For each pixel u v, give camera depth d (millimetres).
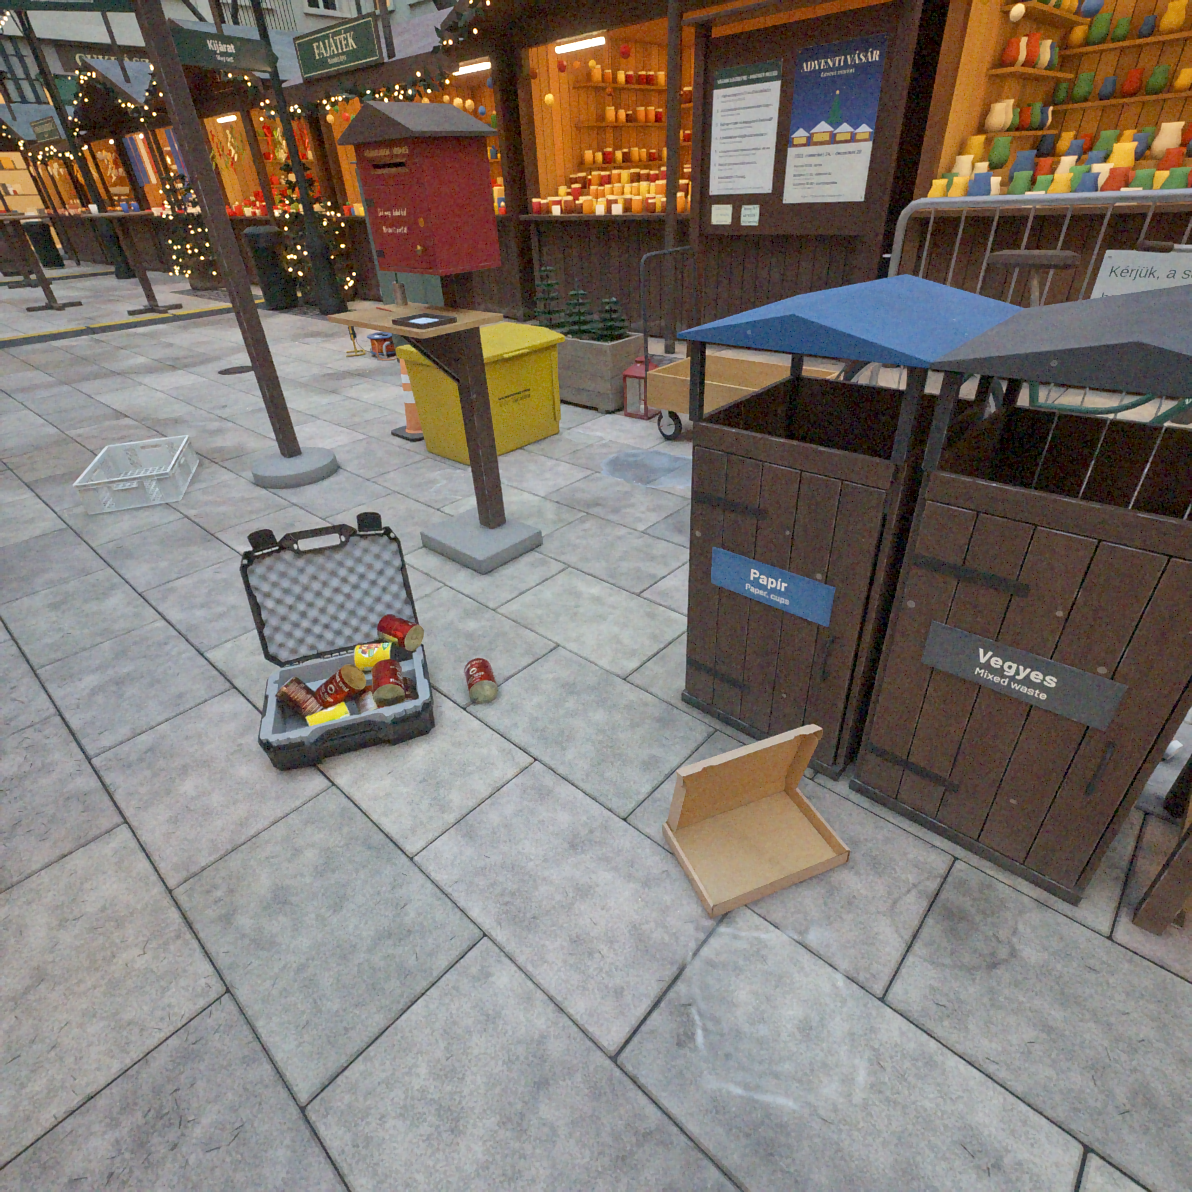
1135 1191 959
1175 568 964
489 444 2527
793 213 3232
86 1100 1124
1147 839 1428
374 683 1760
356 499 3195
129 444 3611
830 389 1645
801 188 3160
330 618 1967
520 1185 992
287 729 1824
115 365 6033
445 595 2408
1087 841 1233
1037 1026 1137
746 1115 1050
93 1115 1101
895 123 2794
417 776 1677
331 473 3478
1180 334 909
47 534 3025
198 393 5053
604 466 3385
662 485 3142
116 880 1471
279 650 1945
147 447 4013
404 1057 1143
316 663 1931
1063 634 1104
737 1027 1155
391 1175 1011
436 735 1798
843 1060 1107
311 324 7404
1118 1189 961
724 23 3143
